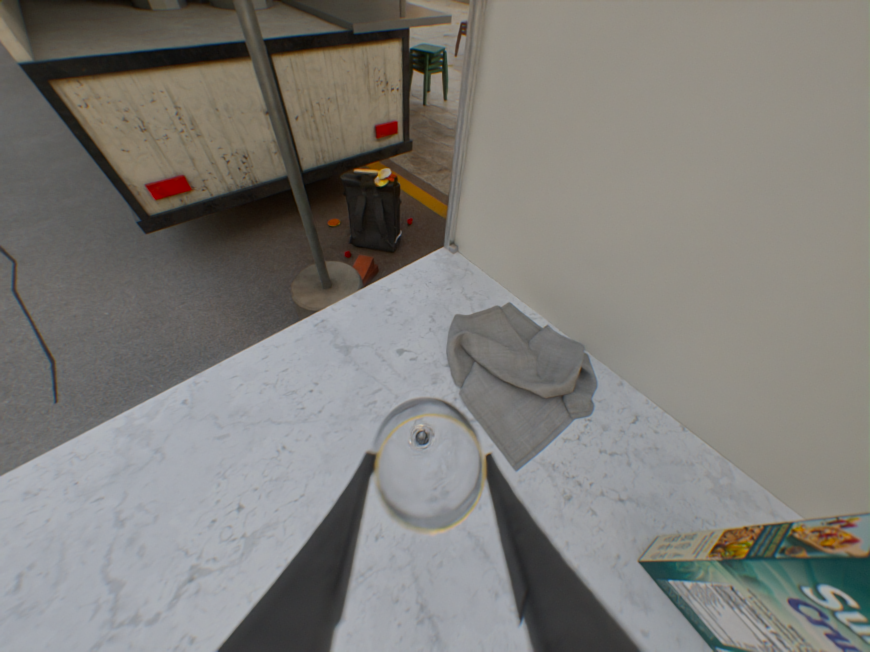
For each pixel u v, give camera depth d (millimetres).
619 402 618
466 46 537
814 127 316
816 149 321
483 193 697
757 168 360
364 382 616
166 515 467
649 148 428
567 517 493
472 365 649
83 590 413
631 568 457
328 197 2341
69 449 515
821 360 398
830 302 367
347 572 123
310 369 627
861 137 298
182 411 563
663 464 550
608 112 444
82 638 386
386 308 734
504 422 579
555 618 107
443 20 1794
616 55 407
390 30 1658
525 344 664
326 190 2398
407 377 627
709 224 418
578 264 600
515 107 544
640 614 427
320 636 101
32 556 431
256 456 523
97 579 420
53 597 407
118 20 1448
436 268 827
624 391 634
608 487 523
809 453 458
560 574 120
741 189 378
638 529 488
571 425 584
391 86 1863
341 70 1643
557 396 615
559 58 457
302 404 582
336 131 1824
